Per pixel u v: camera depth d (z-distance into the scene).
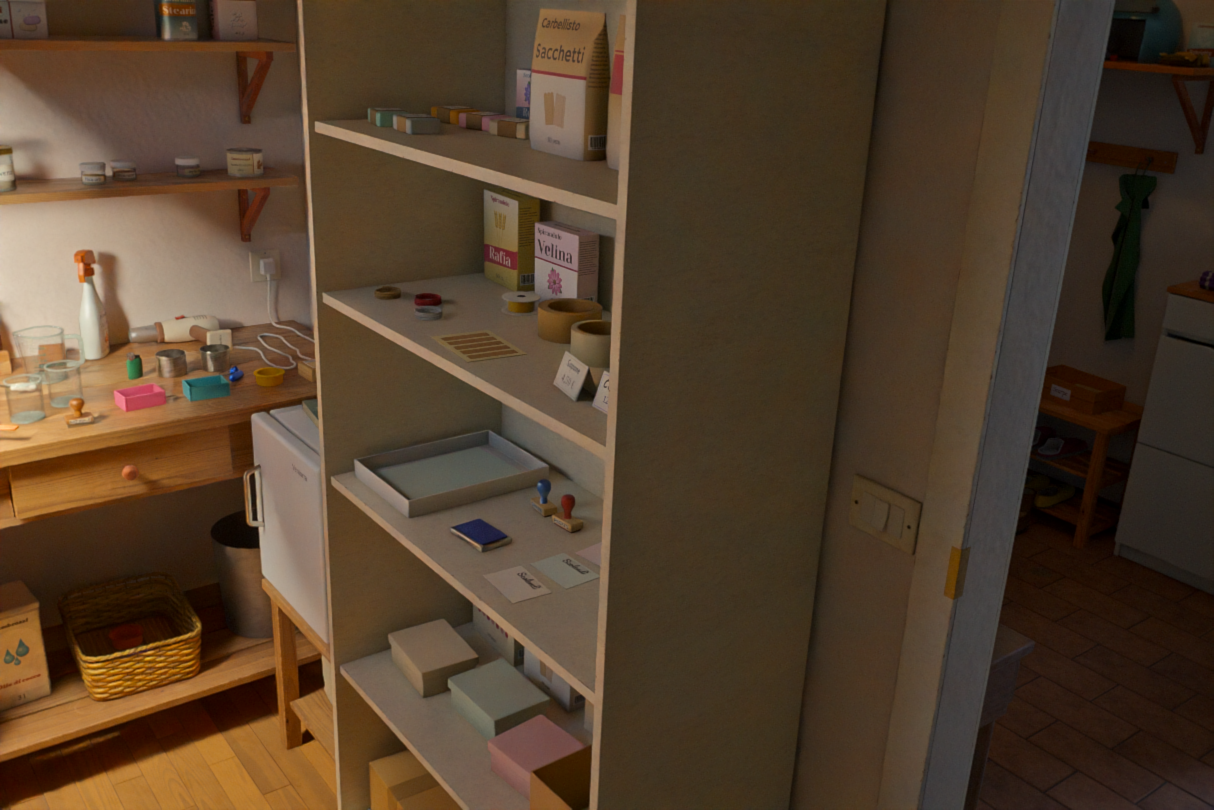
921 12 1.393
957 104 1.375
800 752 1.821
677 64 1.245
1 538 2.835
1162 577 3.797
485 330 1.844
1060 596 3.644
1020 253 1.349
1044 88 1.278
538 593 1.769
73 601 2.867
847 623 1.683
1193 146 3.731
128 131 2.724
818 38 1.360
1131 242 3.865
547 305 1.826
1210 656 3.341
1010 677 1.876
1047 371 4.138
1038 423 4.383
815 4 1.340
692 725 1.623
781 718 1.752
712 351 1.414
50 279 2.720
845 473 1.632
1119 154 3.917
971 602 1.534
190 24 2.602
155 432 2.374
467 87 2.079
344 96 1.943
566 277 1.950
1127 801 2.712
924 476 1.518
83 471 2.328
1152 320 3.947
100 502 2.389
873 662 1.655
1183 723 3.020
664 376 1.378
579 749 1.873
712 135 1.306
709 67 1.273
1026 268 1.367
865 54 1.417
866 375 1.568
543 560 1.871
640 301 1.317
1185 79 3.501
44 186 2.555
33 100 2.582
